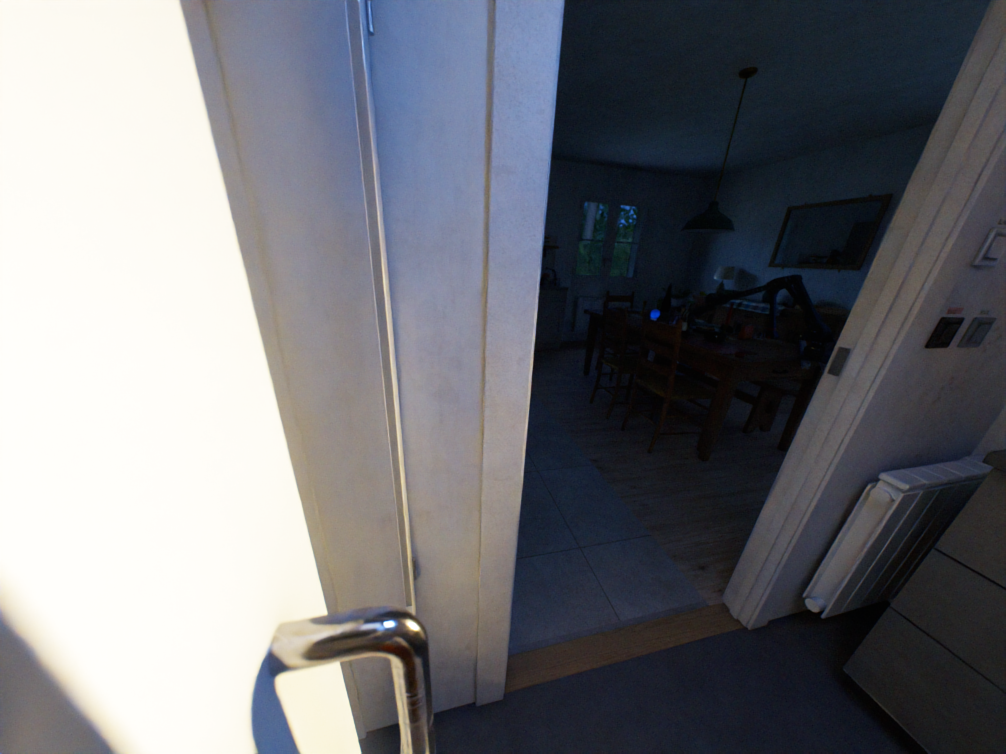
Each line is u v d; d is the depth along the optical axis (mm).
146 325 52
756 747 912
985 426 1071
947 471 953
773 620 1246
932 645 825
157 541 52
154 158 55
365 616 93
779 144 3447
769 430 2723
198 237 65
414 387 555
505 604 815
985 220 704
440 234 475
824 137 3211
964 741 782
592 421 2737
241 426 77
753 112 2781
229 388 73
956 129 691
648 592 1331
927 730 840
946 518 1017
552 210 4604
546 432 2524
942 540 800
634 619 1227
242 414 78
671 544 1567
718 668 1087
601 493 1888
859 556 989
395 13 377
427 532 683
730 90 2458
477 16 394
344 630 89
